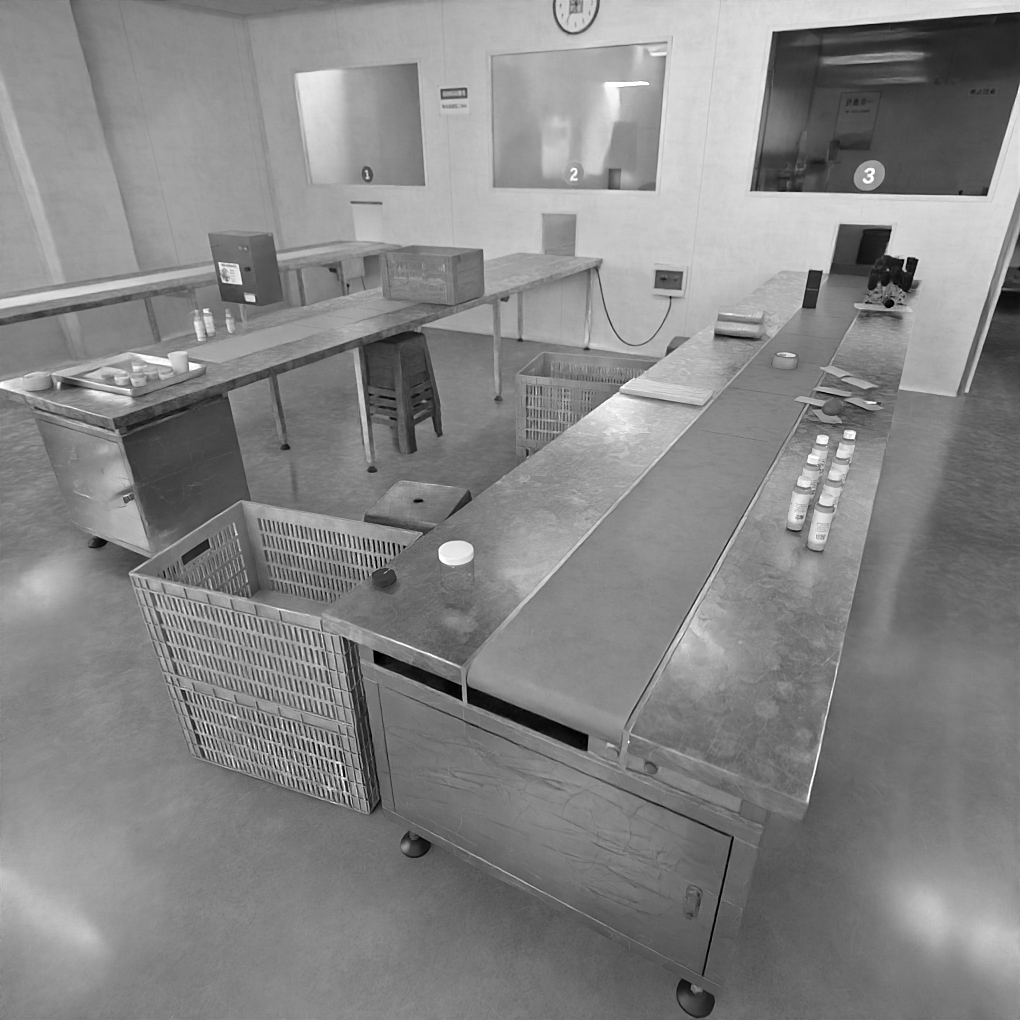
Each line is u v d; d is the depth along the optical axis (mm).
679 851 1206
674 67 4918
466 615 1367
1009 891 1645
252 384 5255
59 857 1744
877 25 7338
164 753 2042
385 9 5796
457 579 1481
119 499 2756
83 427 2658
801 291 4373
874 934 1558
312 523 1999
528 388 3393
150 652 2454
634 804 1213
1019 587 2772
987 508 3374
